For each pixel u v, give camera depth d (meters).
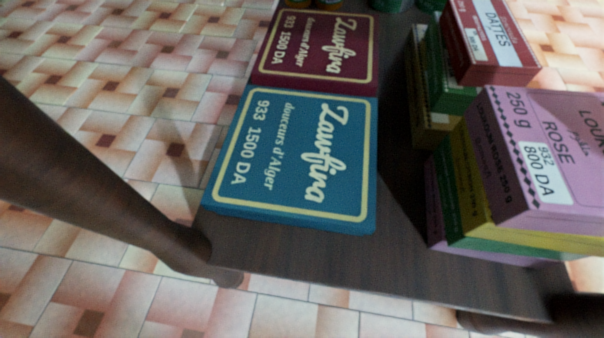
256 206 0.304
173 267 0.283
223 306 0.489
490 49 0.329
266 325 0.473
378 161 0.392
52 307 0.491
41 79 0.818
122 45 0.904
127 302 0.494
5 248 0.550
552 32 0.925
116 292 0.503
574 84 0.788
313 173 0.327
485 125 0.241
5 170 0.110
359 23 0.494
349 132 0.360
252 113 0.379
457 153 0.289
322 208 0.303
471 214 0.245
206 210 0.354
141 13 1.009
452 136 0.307
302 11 0.517
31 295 0.502
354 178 0.322
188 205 0.595
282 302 0.492
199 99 0.768
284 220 0.311
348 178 0.323
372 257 0.321
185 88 0.792
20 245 0.551
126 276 0.518
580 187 0.191
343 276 0.310
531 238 0.232
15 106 0.107
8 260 0.536
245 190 0.315
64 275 0.522
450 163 0.299
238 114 0.378
